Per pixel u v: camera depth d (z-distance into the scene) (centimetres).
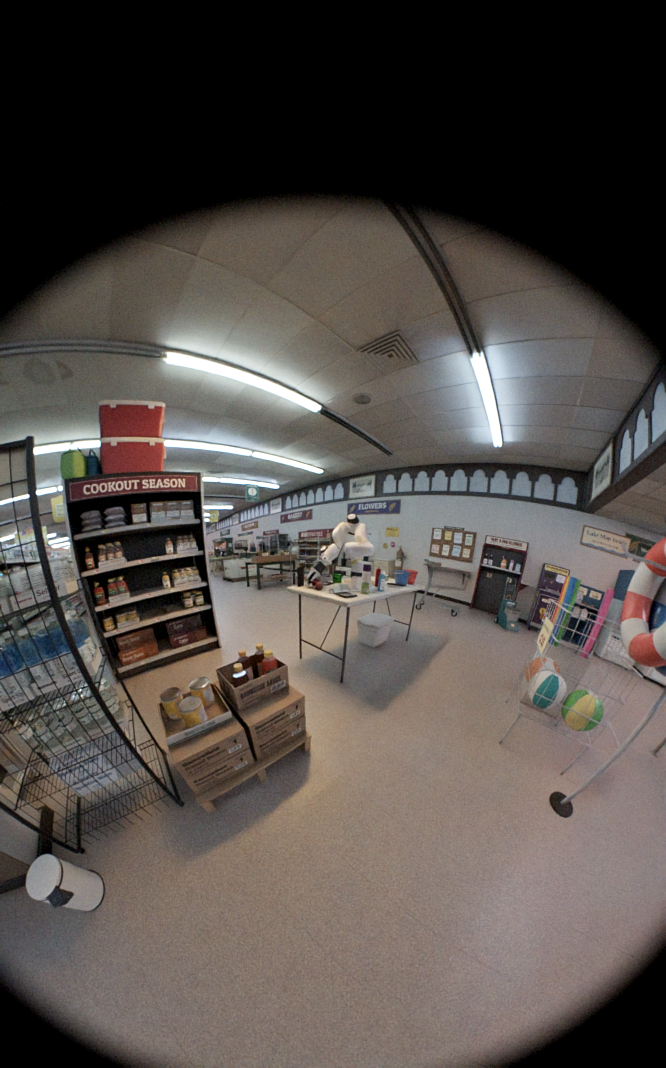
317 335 92.0
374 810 84.7
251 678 109.5
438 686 174.1
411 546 536.0
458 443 268.2
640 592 32.2
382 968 26.3
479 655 228.6
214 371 123.6
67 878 24.6
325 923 42.4
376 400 199.8
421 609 405.2
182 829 69.6
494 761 99.8
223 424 257.2
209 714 88.5
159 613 188.5
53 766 47.5
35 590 34.7
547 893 30.3
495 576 396.8
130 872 45.8
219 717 82.6
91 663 53.0
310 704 155.6
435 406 184.4
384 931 38.1
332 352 115.7
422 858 61.4
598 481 124.5
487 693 161.3
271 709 94.7
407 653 230.6
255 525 1077.1
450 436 253.8
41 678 40.5
